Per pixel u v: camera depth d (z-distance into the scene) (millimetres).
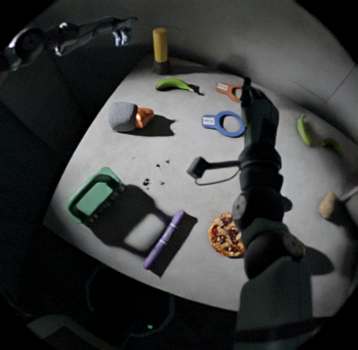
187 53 517
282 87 480
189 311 1037
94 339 283
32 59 187
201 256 355
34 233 1175
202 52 493
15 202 931
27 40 152
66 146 1172
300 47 320
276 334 86
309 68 361
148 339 953
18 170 902
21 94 625
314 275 328
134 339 948
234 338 120
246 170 234
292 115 467
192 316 1024
